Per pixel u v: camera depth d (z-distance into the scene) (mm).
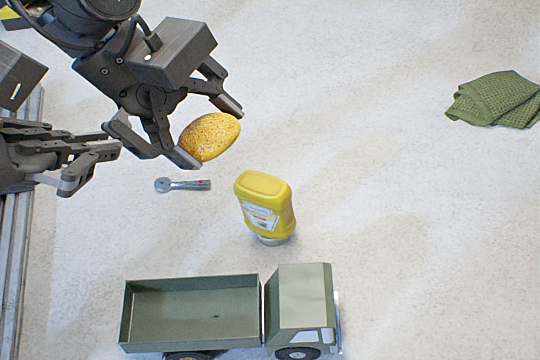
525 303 1007
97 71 741
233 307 982
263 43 1380
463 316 1004
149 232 1144
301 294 918
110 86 752
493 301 1013
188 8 1465
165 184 1182
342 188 1157
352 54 1337
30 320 1070
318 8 1424
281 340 925
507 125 1188
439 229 1093
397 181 1154
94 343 1037
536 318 992
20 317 1066
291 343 933
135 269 1105
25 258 1125
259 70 1337
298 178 1178
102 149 703
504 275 1036
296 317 900
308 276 933
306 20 1407
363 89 1282
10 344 1018
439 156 1175
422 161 1173
